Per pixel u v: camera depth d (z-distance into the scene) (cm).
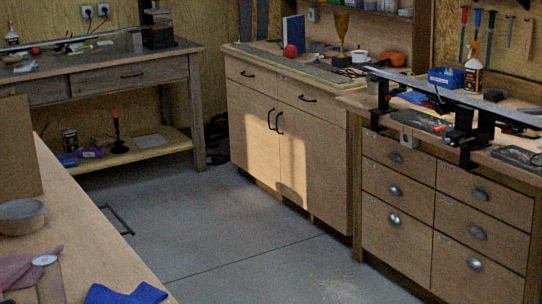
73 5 480.3
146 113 533.3
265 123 428.0
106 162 462.3
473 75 326.3
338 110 354.8
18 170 223.2
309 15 453.9
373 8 387.6
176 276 359.1
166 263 372.2
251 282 350.9
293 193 416.1
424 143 298.7
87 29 490.5
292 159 408.1
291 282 349.4
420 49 363.4
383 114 305.1
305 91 378.9
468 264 286.6
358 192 351.1
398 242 330.8
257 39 470.4
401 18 363.7
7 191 222.1
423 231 312.3
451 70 340.3
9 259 182.8
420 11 355.8
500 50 326.8
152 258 378.0
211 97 567.3
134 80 447.4
